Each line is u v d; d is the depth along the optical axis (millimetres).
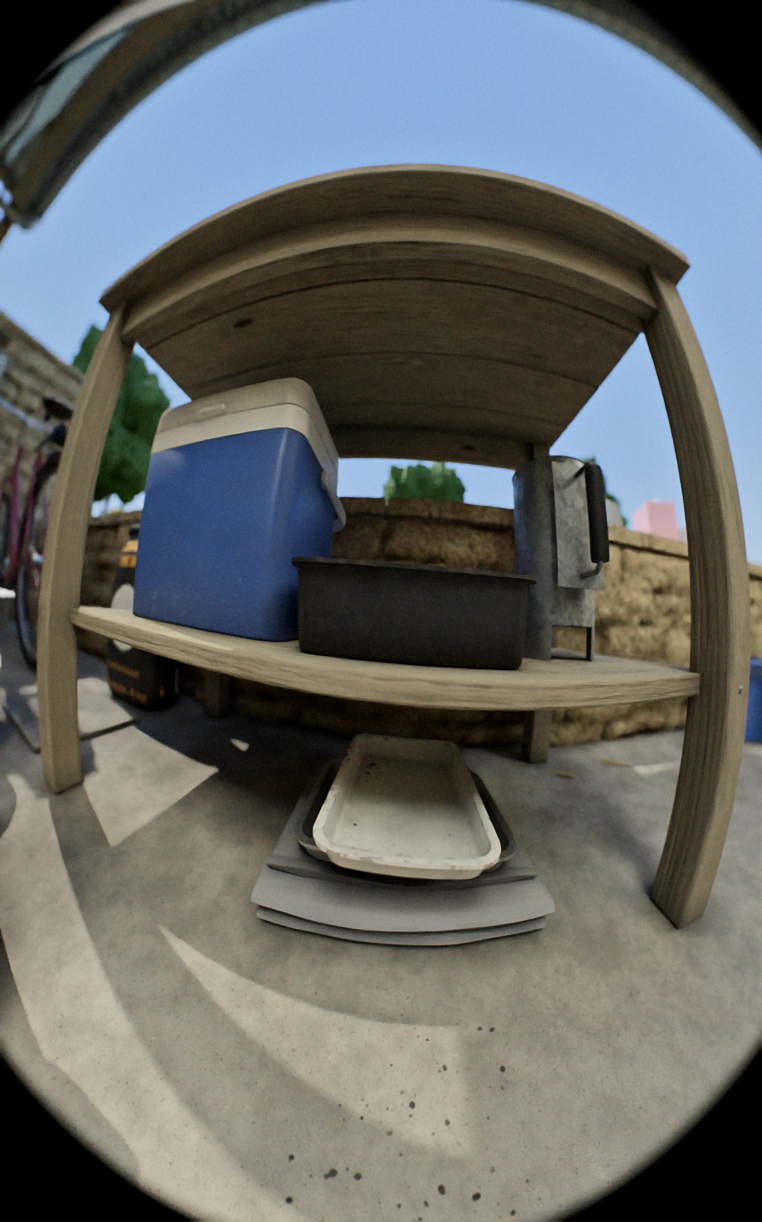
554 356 413
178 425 384
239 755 556
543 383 484
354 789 352
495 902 211
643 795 376
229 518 356
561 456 364
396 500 783
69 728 264
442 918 202
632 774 461
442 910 210
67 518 267
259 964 164
